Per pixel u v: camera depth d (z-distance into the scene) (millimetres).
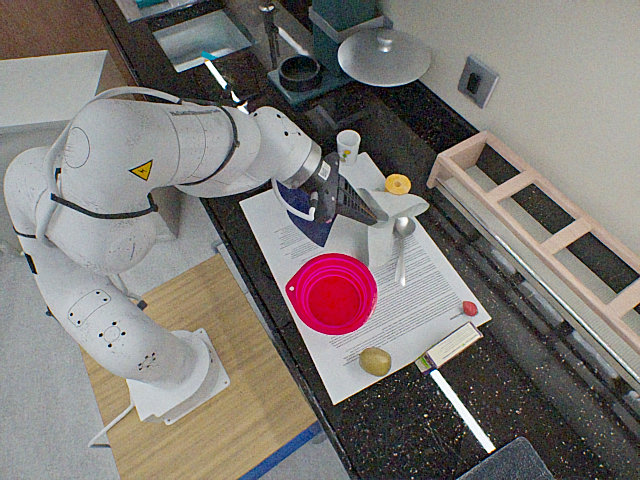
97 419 1377
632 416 527
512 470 482
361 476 500
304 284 608
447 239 683
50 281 451
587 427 522
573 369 561
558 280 634
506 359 571
